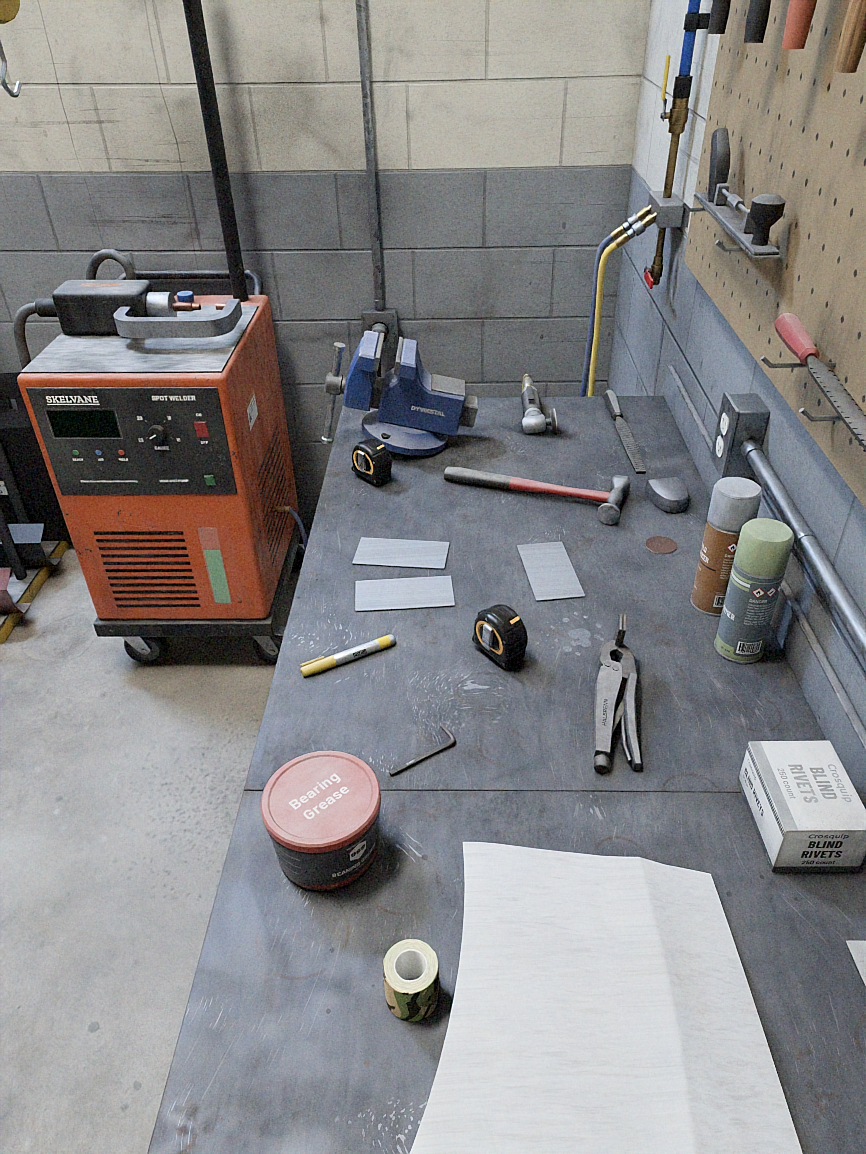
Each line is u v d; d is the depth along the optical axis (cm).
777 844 88.3
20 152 230.1
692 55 162.1
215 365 196.9
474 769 102.0
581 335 256.1
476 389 267.0
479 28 211.3
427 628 123.7
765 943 83.9
